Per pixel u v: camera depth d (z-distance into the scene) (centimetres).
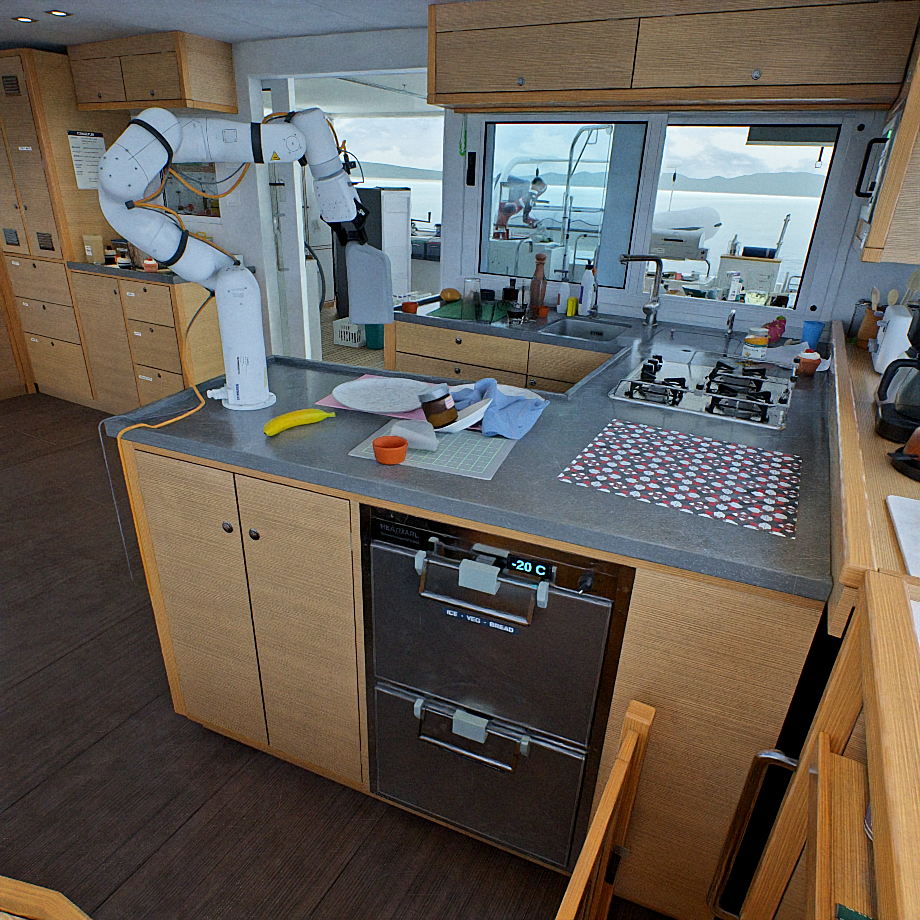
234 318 138.5
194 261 131.6
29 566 241.7
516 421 138.9
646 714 99.9
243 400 146.7
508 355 237.1
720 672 100.9
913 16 169.9
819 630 224.0
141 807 152.0
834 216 221.9
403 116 696.0
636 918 133.0
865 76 179.3
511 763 125.6
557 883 139.2
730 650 98.8
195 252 131.4
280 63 308.4
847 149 213.4
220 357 357.5
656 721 109.5
